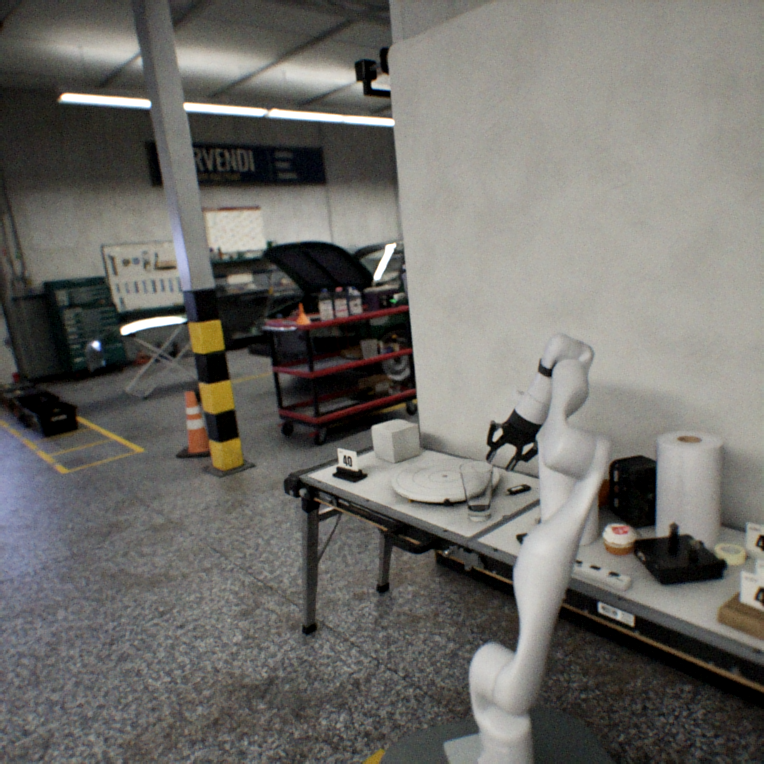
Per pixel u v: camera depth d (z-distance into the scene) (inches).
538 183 61.73
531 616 39.87
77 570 110.47
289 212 396.42
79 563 113.08
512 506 61.33
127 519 131.08
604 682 71.51
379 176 441.08
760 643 38.60
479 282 70.39
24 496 150.90
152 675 80.06
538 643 39.82
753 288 49.48
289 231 398.25
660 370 56.86
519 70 60.36
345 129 416.89
